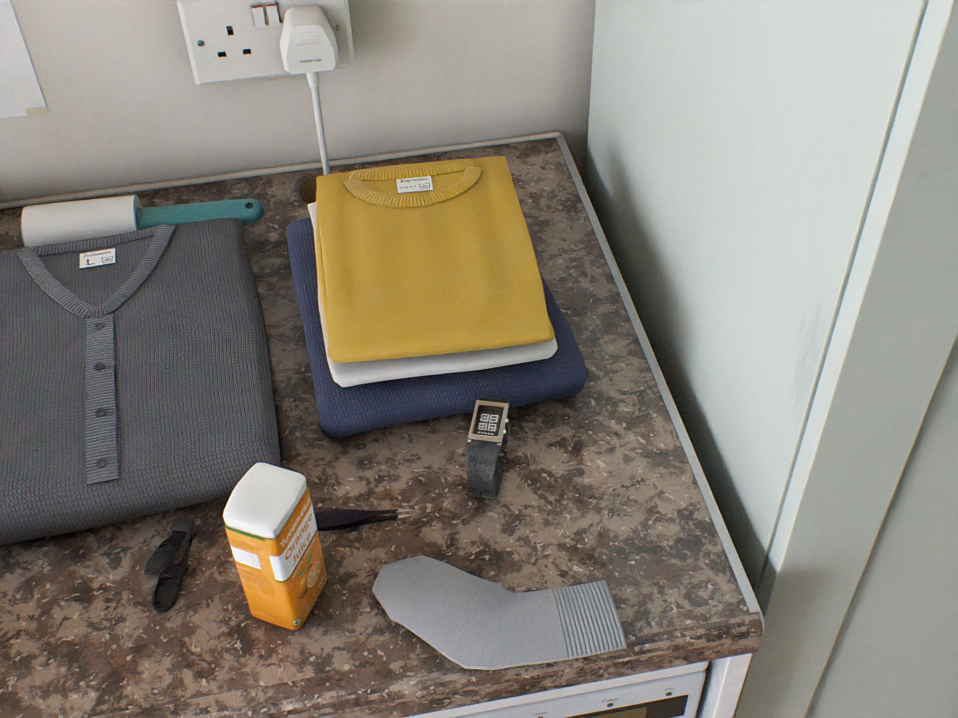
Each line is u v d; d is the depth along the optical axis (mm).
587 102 1171
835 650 943
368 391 886
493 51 1108
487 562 825
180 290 965
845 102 605
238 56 1019
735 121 765
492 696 781
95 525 835
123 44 1031
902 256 607
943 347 669
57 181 1120
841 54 601
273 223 1098
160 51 1043
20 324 943
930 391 698
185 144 1117
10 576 824
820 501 763
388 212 957
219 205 1064
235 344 924
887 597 894
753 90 726
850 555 821
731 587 806
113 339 926
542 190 1125
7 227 1102
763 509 824
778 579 826
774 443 782
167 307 950
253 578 753
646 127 968
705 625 786
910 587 890
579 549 831
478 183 983
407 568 809
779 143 698
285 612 771
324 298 895
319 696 755
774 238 728
